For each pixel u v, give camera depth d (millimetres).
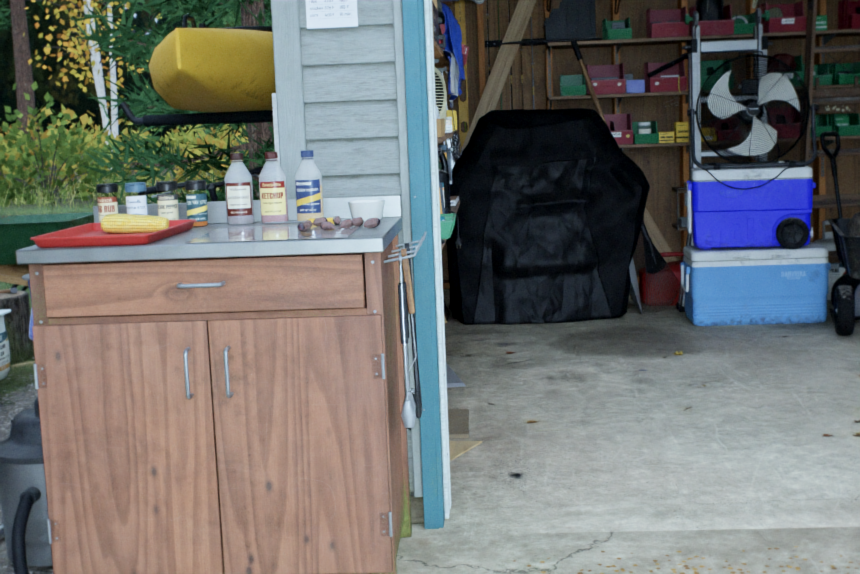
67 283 2798
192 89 4028
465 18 7373
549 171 6658
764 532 3298
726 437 4260
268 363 2799
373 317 2770
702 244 6427
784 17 6857
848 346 5755
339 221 3069
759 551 3160
